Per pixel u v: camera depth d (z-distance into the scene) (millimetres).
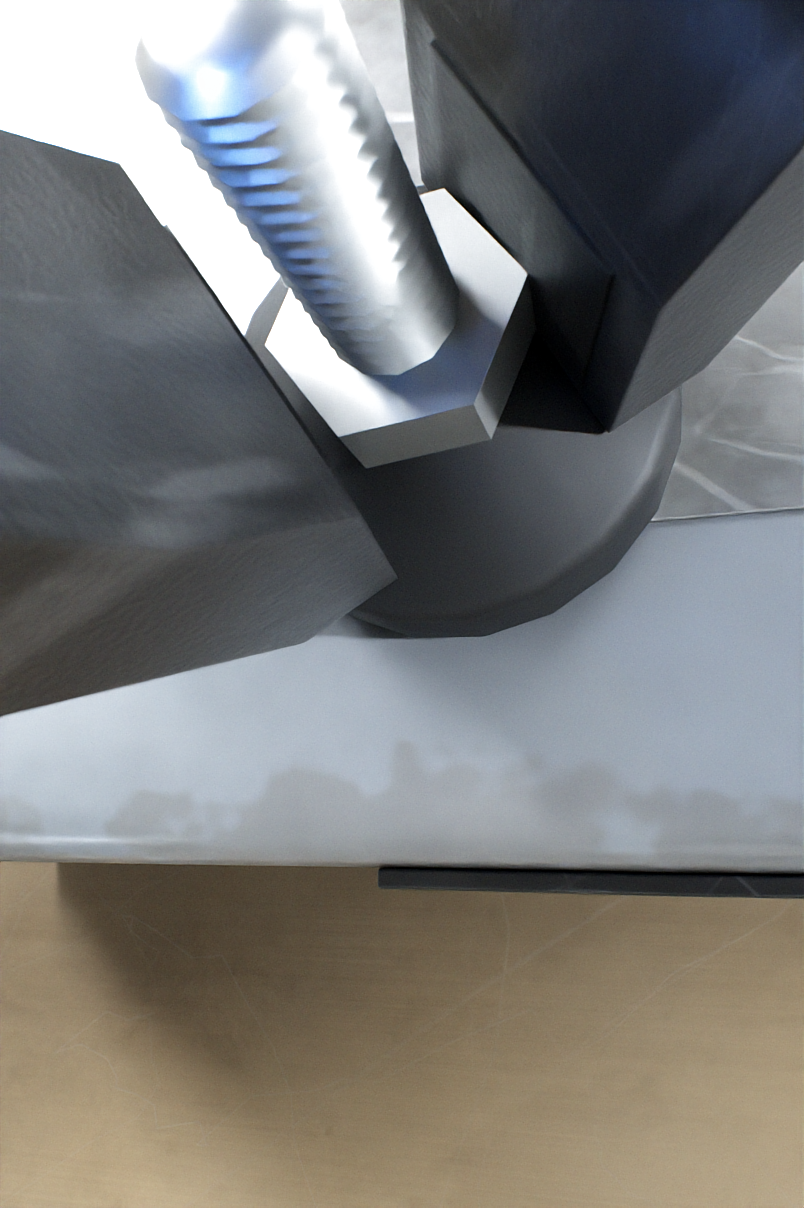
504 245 62
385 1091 135
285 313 66
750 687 73
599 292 52
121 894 154
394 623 73
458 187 63
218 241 97
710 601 75
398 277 54
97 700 91
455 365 61
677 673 75
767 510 75
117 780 88
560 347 64
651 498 71
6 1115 152
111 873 155
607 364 59
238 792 84
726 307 55
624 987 129
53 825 90
